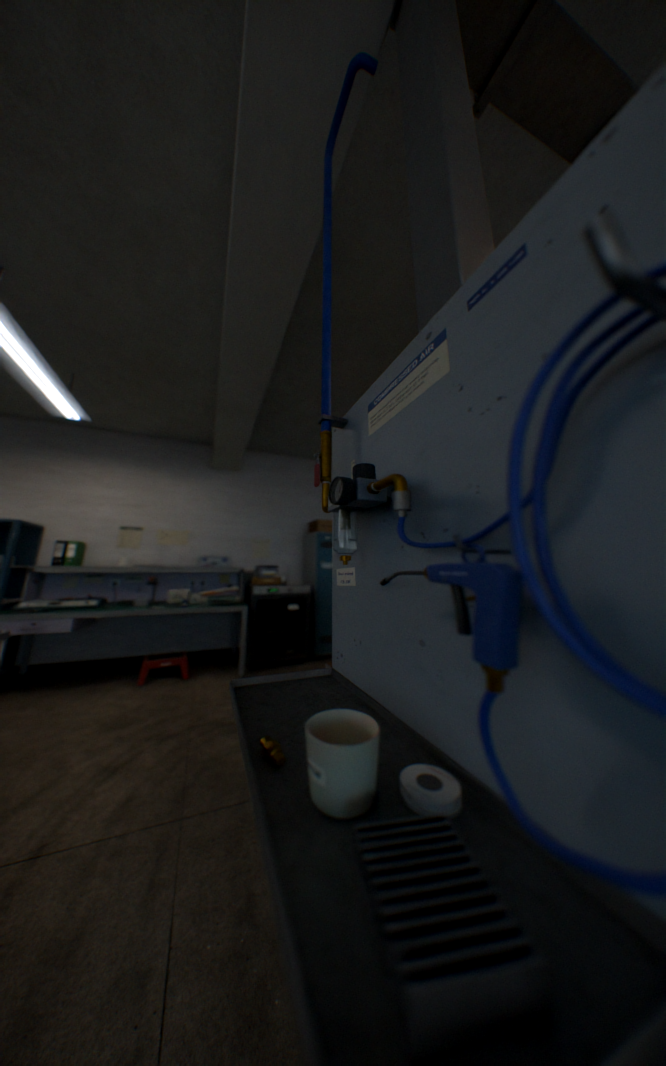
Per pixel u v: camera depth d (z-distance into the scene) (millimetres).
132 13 819
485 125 1023
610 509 210
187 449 3548
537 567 252
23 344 1627
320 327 1878
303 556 3788
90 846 1020
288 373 2319
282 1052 587
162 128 1033
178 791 1274
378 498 431
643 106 213
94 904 844
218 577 3327
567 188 257
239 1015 635
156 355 2130
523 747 250
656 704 140
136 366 2246
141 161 1116
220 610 2647
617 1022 140
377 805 268
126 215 1287
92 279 1572
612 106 841
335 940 170
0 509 2817
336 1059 129
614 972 157
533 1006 139
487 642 227
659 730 178
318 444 3631
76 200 1235
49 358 2165
